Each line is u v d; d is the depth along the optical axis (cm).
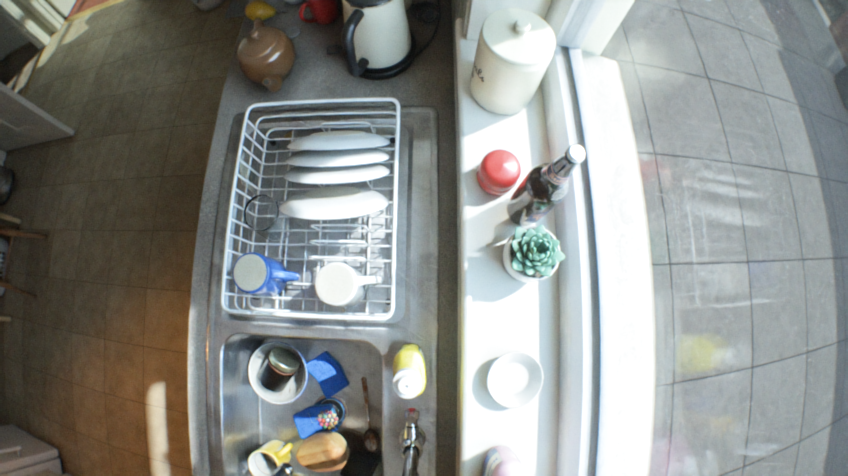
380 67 81.6
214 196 78.7
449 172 79.9
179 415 150.6
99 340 156.8
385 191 79.4
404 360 55.0
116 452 143.8
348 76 85.0
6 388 145.6
